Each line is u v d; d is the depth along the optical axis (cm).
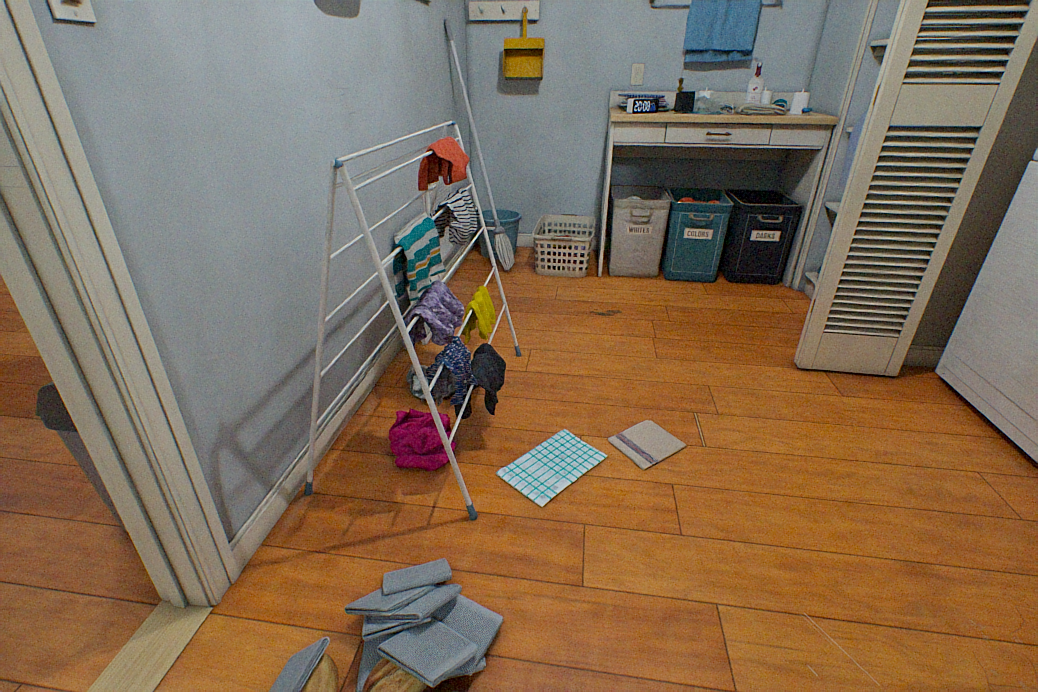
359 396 187.8
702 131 263.5
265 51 123.6
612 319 254.9
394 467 159.4
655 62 298.7
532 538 135.2
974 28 153.6
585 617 115.7
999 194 182.9
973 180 170.0
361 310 187.6
